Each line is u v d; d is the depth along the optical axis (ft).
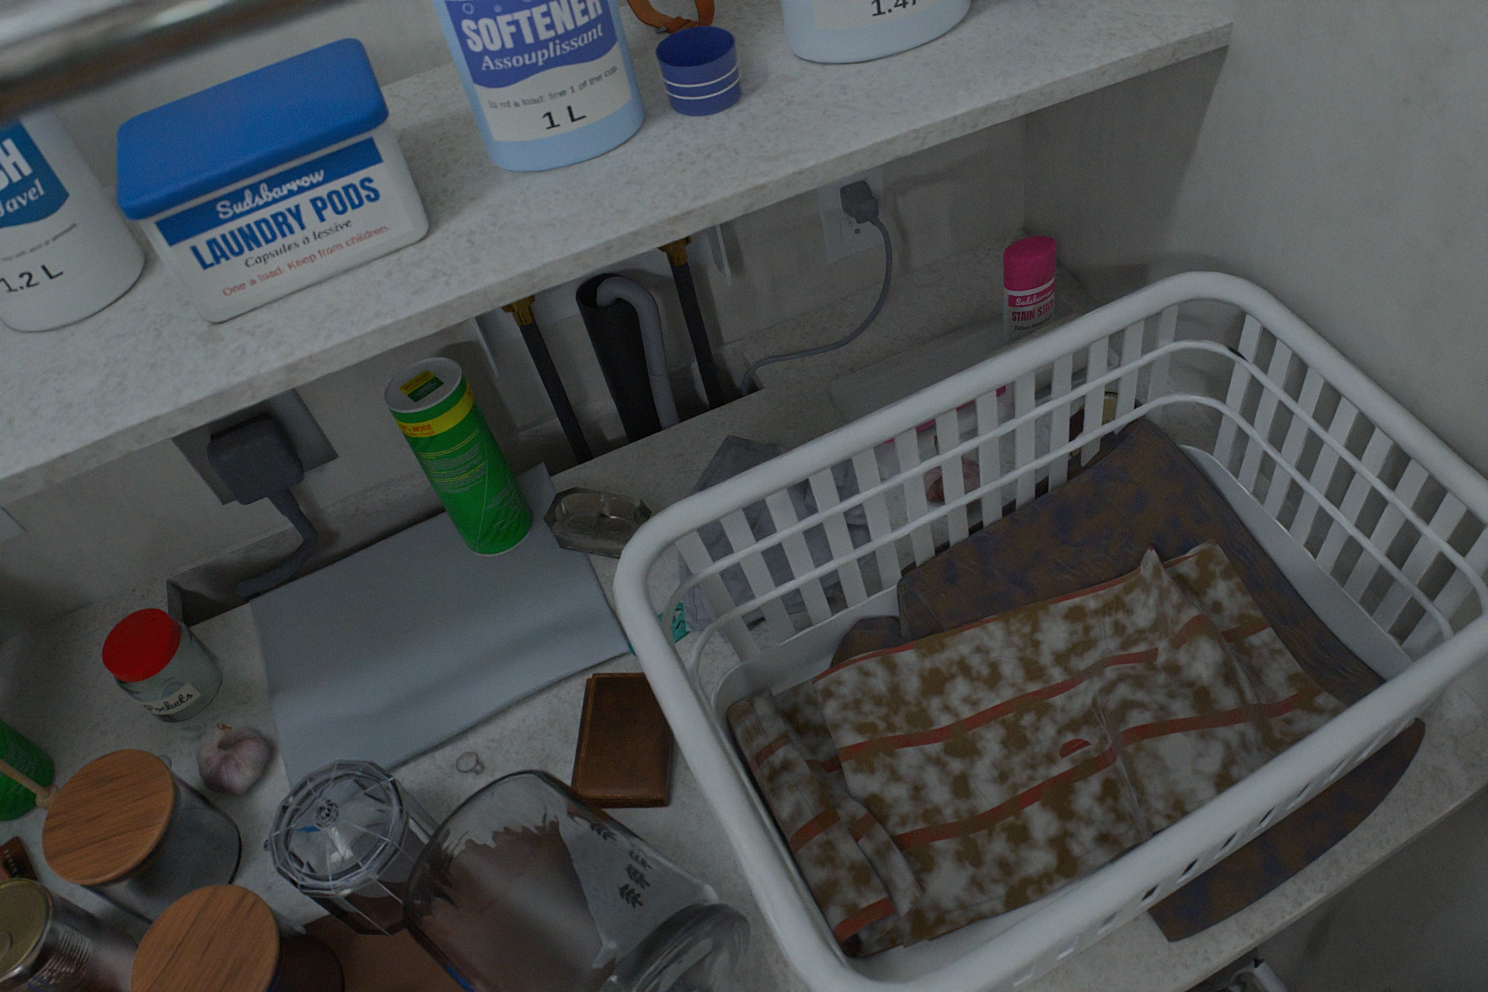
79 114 2.363
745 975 2.426
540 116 2.269
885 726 2.712
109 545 3.126
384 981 2.434
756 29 2.722
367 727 2.843
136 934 2.517
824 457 2.497
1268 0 2.482
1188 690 2.572
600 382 3.663
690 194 2.282
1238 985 3.480
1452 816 3.023
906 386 3.607
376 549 3.297
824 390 3.636
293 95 2.064
